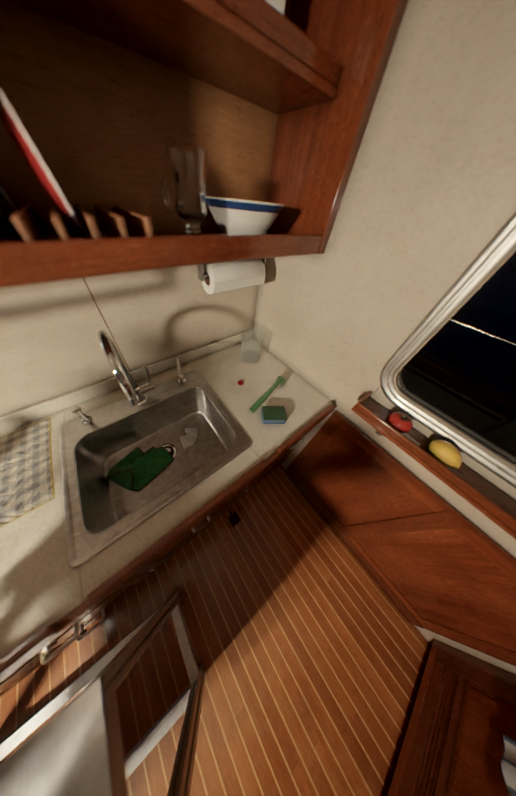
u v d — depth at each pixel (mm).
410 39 308
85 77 309
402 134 360
